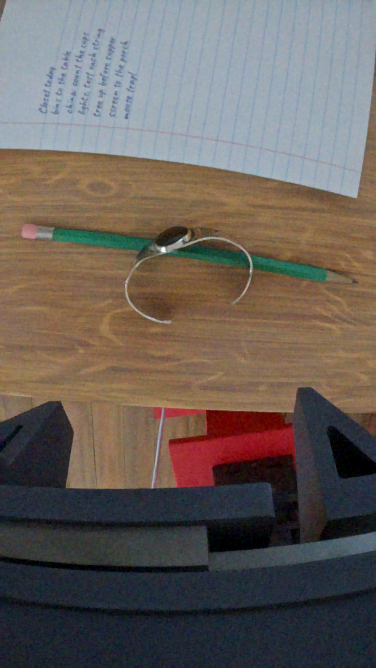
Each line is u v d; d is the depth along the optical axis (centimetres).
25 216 21.2
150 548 6.9
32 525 7.3
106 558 6.8
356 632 5.3
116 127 19.3
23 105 18.8
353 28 16.8
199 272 22.1
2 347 23.8
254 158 19.6
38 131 19.3
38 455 10.8
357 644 5.1
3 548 6.9
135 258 20.9
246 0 16.6
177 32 17.4
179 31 17.4
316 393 12.4
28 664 5.2
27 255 22.0
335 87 18.1
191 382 24.2
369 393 24.2
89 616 6.0
